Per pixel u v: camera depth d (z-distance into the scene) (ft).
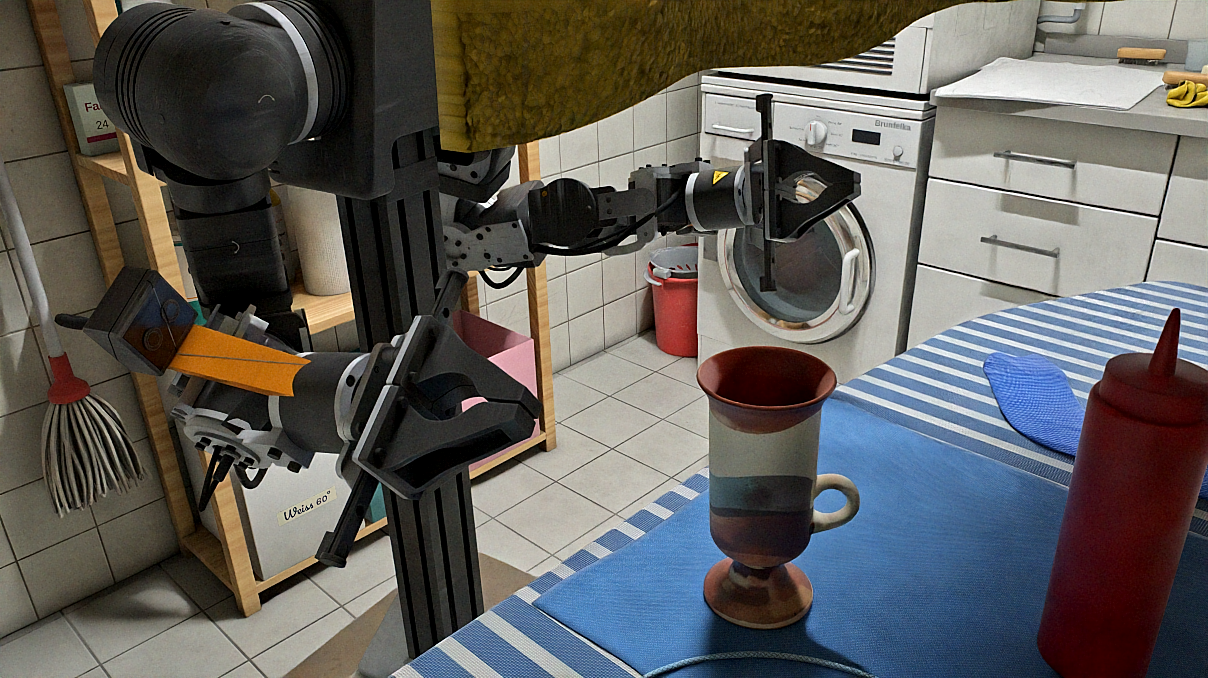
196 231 2.096
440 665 1.713
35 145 5.348
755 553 1.702
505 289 8.337
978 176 6.365
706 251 8.162
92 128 5.288
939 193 6.603
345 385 1.565
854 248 7.072
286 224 6.619
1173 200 5.579
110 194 5.715
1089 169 5.852
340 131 2.221
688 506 2.131
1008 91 6.104
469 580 3.155
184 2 5.708
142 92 1.855
